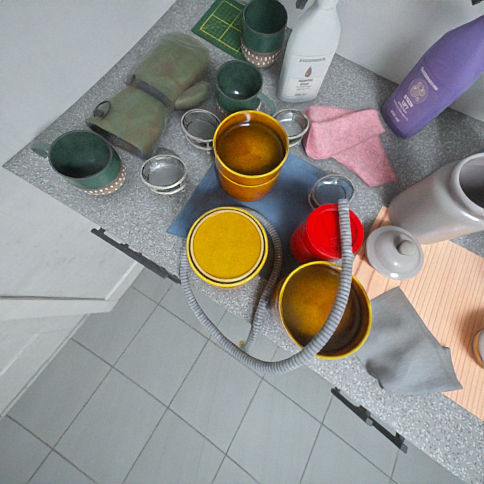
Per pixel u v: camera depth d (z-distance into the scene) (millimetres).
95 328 1256
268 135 465
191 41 566
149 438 1157
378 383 439
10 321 868
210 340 1270
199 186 518
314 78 531
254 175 441
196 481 1127
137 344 1246
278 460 1160
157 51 536
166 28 624
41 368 1205
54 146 439
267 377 1239
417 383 438
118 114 489
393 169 556
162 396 1195
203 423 1177
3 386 1053
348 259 354
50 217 664
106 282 1110
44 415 1161
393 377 416
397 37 555
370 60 612
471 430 432
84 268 913
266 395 1220
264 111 580
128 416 1171
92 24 513
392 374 419
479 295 489
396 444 490
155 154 533
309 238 374
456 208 398
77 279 916
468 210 391
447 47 442
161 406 1186
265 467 1151
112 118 485
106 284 1121
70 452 1133
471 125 596
